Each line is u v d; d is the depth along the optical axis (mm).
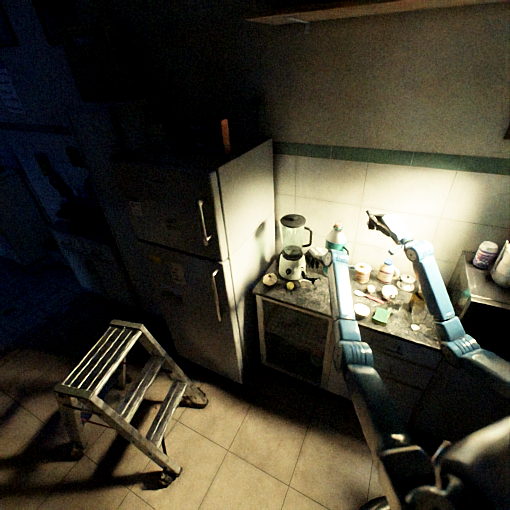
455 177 1307
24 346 2407
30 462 1686
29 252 3372
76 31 1480
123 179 1375
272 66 1412
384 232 1247
